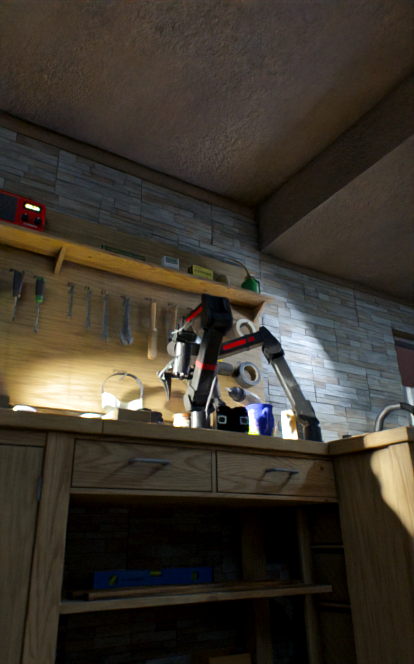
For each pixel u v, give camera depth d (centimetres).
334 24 185.4
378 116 216.6
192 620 186.1
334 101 217.4
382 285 311.5
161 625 180.1
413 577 138.6
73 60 197.0
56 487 122.7
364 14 182.2
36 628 110.6
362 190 228.4
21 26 184.1
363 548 155.8
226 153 244.5
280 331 261.9
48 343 190.0
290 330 265.9
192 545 195.9
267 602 193.7
